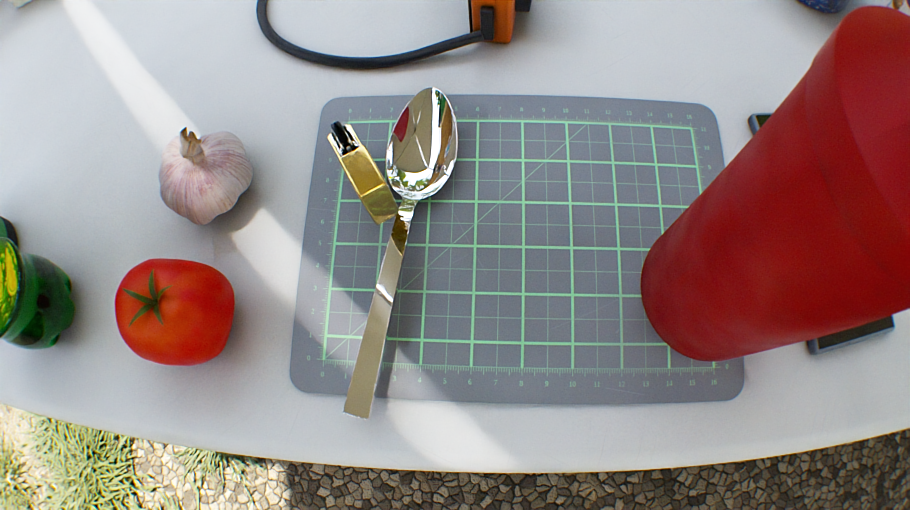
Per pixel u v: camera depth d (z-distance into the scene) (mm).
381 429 260
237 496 960
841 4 293
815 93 101
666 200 277
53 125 341
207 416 269
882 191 83
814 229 111
